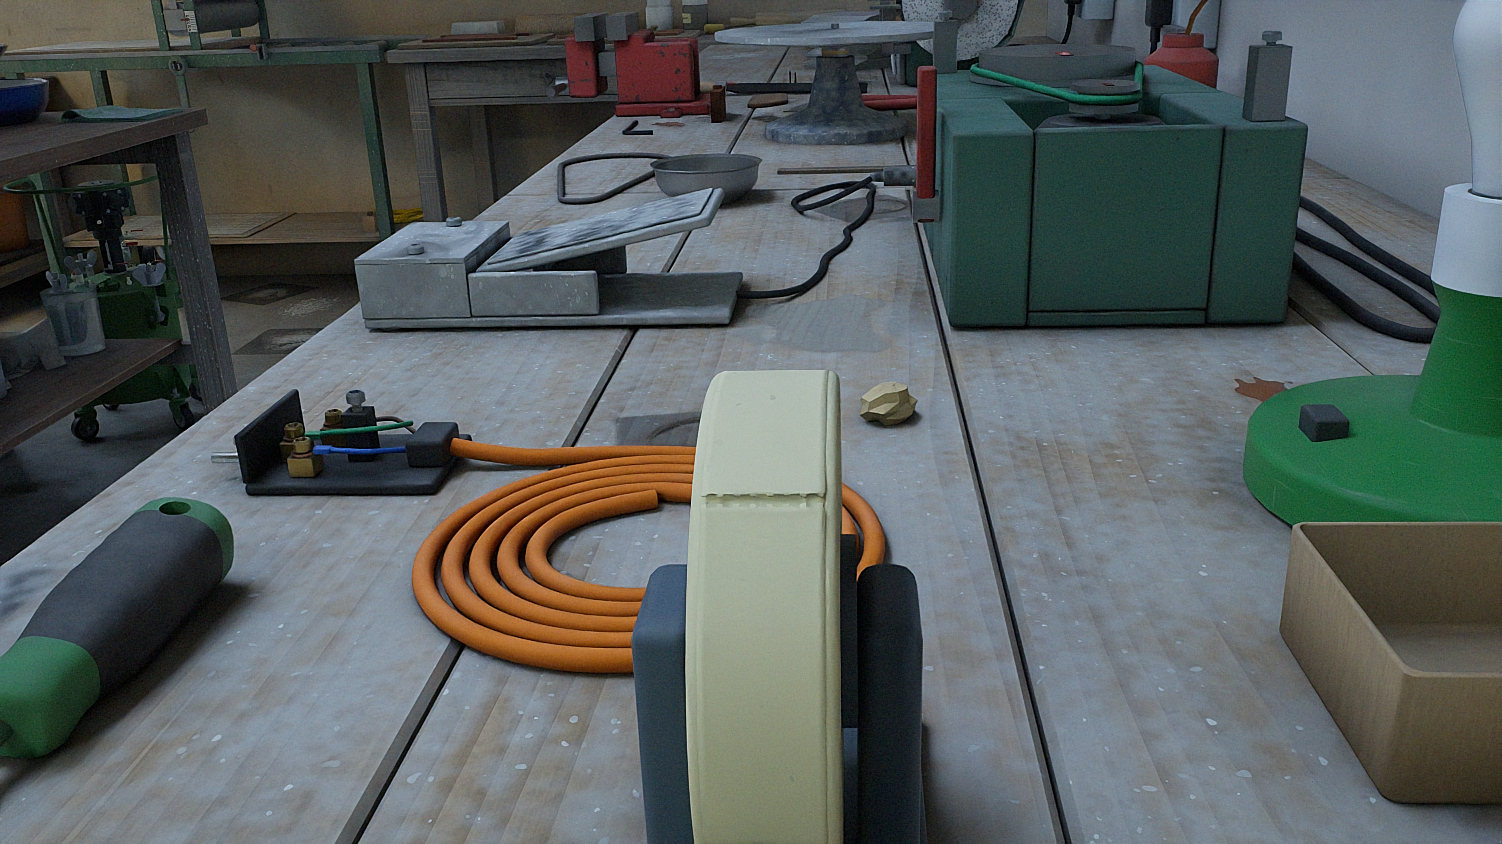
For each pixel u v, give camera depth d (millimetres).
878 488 471
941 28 881
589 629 370
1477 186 409
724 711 196
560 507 450
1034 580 400
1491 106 392
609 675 355
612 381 598
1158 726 324
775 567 198
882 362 612
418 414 564
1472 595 356
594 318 678
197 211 2805
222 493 487
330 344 671
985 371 594
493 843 290
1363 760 303
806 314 691
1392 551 353
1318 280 705
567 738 327
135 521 388
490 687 351
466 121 4491
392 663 365
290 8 4391
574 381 600
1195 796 297
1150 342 628
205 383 2919
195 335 2879
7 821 303
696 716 197
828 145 1278
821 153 1230
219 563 398
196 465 515
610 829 293
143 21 4440
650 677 234
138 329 3088
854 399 564
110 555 369
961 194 630
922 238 873
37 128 2505
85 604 348
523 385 597
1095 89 660
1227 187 620
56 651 332
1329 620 324
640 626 234
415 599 401
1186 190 622
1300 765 307
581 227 713
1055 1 2487
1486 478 399
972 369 597
